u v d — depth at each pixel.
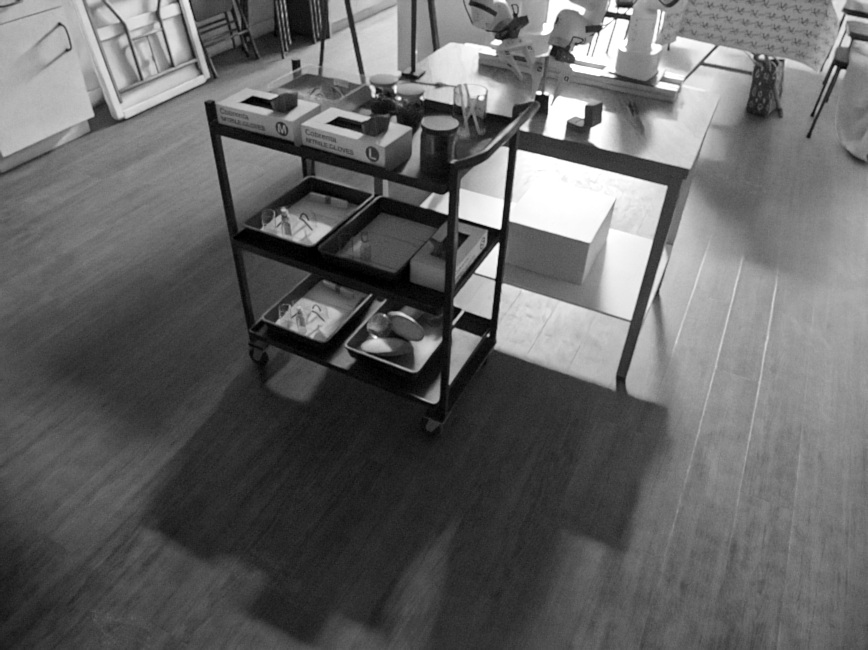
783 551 1.735
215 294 2.512
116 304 2.449
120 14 3.564
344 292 2.253
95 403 2.069
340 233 1.867
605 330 2.417
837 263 2.807
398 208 2.007
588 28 1.830
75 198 3.036
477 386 2.180
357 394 2.137
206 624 1.545
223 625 1.545
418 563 1.687
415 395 1.921
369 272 1.755
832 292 2.642
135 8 3.638
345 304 2.226
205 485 1.848
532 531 1.769
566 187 2.402
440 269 1.699
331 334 2.038
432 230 1.961
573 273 2.218
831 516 1.822
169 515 1.769
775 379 2.244
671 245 2.445
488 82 2.123
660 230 1.845
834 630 1.568
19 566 1.634
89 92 3.788
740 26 3.730
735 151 3.630
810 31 3.578
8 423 1.992
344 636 1.536
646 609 1.606
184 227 2.867
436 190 1.446
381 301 2.251
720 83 4.460
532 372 2.238
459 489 1.867
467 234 1.874
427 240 1.836
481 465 1.934
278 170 3.289
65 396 2.087
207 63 4.239
